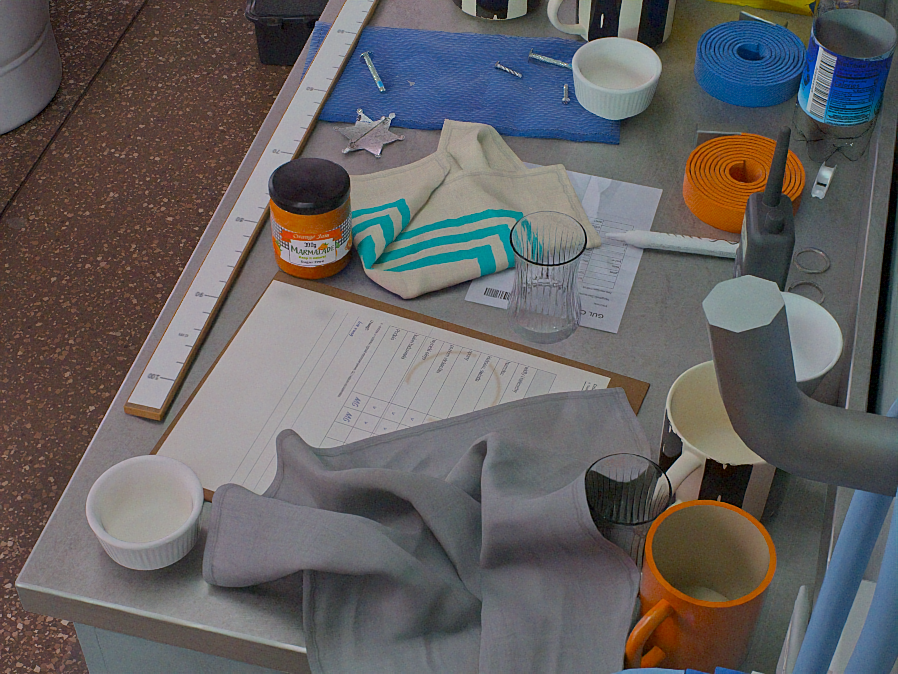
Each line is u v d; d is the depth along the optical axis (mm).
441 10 1532
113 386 2393
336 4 1539
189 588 1074
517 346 1223
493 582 1058
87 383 2397
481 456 1106
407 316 1245
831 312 1252
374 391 1191
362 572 1007
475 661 1024
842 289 1270
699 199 1315
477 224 1306
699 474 1068
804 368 1195
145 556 1051
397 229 1297
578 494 1012
